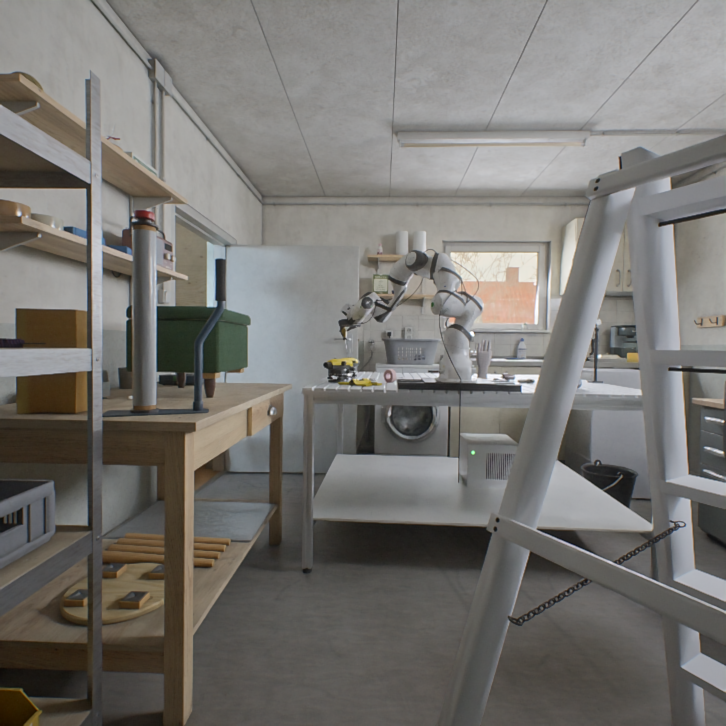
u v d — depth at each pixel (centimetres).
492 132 294.5
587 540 238.4
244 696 129.2
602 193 72.8
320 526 251.2
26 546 92.0
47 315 121.0
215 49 217.8
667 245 84.2
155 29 204.8
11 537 89.1
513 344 424.0
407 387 194.3
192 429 113.1
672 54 217.1
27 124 84.5
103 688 131.7
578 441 327.8
